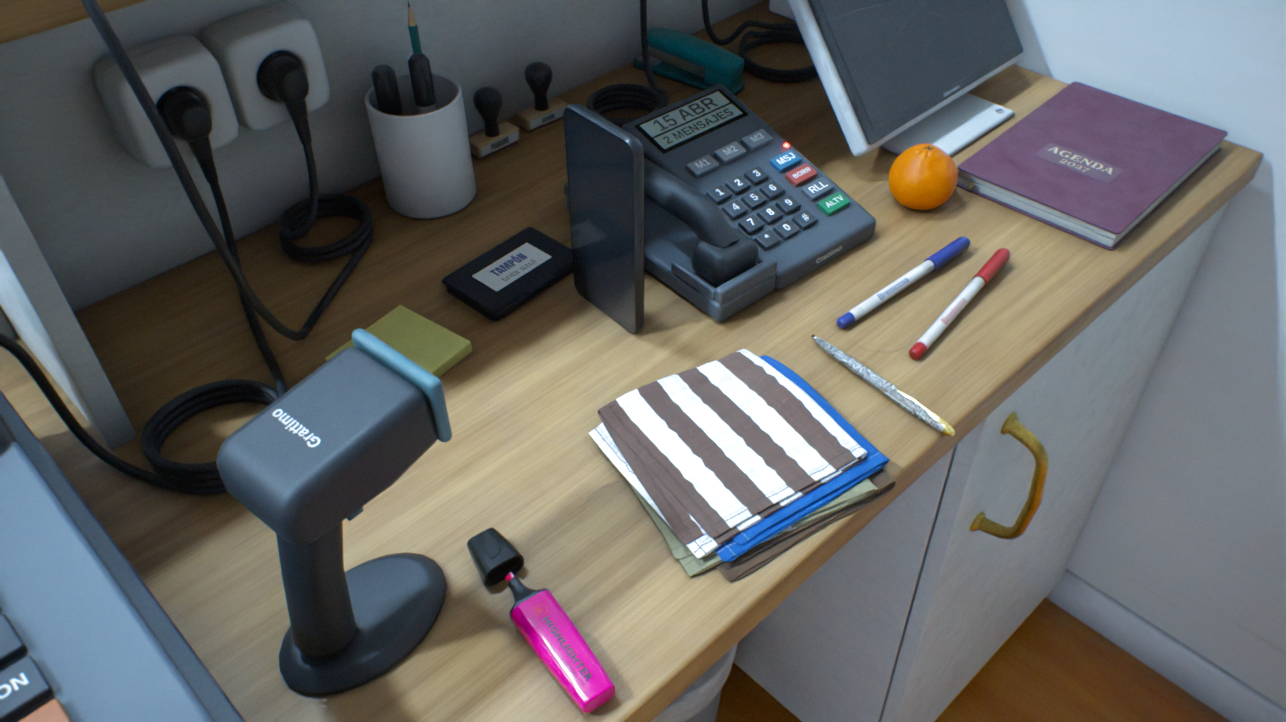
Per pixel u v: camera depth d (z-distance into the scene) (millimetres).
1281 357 1062
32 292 617
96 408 684
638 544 642
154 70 736
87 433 682
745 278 784
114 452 706
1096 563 1387
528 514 661
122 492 680
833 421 688
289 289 835
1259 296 1047
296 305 820
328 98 842
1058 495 1133
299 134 825
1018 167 918
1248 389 1105
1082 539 1384
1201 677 1341
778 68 1102
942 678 1179
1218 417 1147
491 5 957
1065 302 809
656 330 791
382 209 917
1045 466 836
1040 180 902
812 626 1147
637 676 575
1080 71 1068
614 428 694
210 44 777
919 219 894
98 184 785
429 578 612
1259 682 1288
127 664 439
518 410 730
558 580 623
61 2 530
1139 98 1037
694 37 1070
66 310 637
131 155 787
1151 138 950
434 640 594
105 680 433
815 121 1020
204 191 847
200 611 611
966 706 1359
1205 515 1223
